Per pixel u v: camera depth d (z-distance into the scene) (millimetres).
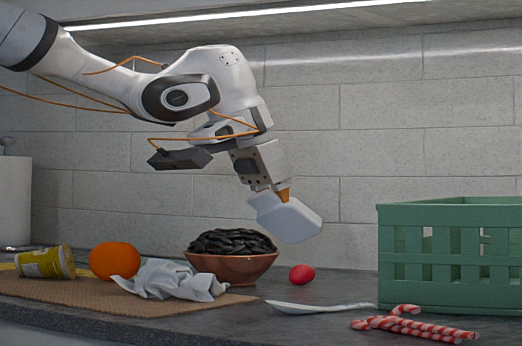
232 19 1459
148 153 1691
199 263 1222
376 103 1516
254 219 1555
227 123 1300
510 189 1377
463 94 1454
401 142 1477
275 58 1625
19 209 1619
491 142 1412
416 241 1043
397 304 1029
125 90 1368
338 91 1553
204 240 1242
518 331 876
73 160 1769
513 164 1386
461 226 1026
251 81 1341
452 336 815
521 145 1390
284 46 1624
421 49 1508
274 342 822
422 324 850
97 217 1705
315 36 1602
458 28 1490
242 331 878
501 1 1308
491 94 1434
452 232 1273
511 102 1416
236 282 1229
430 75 1488
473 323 933
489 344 810
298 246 1503
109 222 1689
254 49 1650
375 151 1492
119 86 1364
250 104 1325
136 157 1701
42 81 1863
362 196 1480
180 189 1638
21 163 1647
